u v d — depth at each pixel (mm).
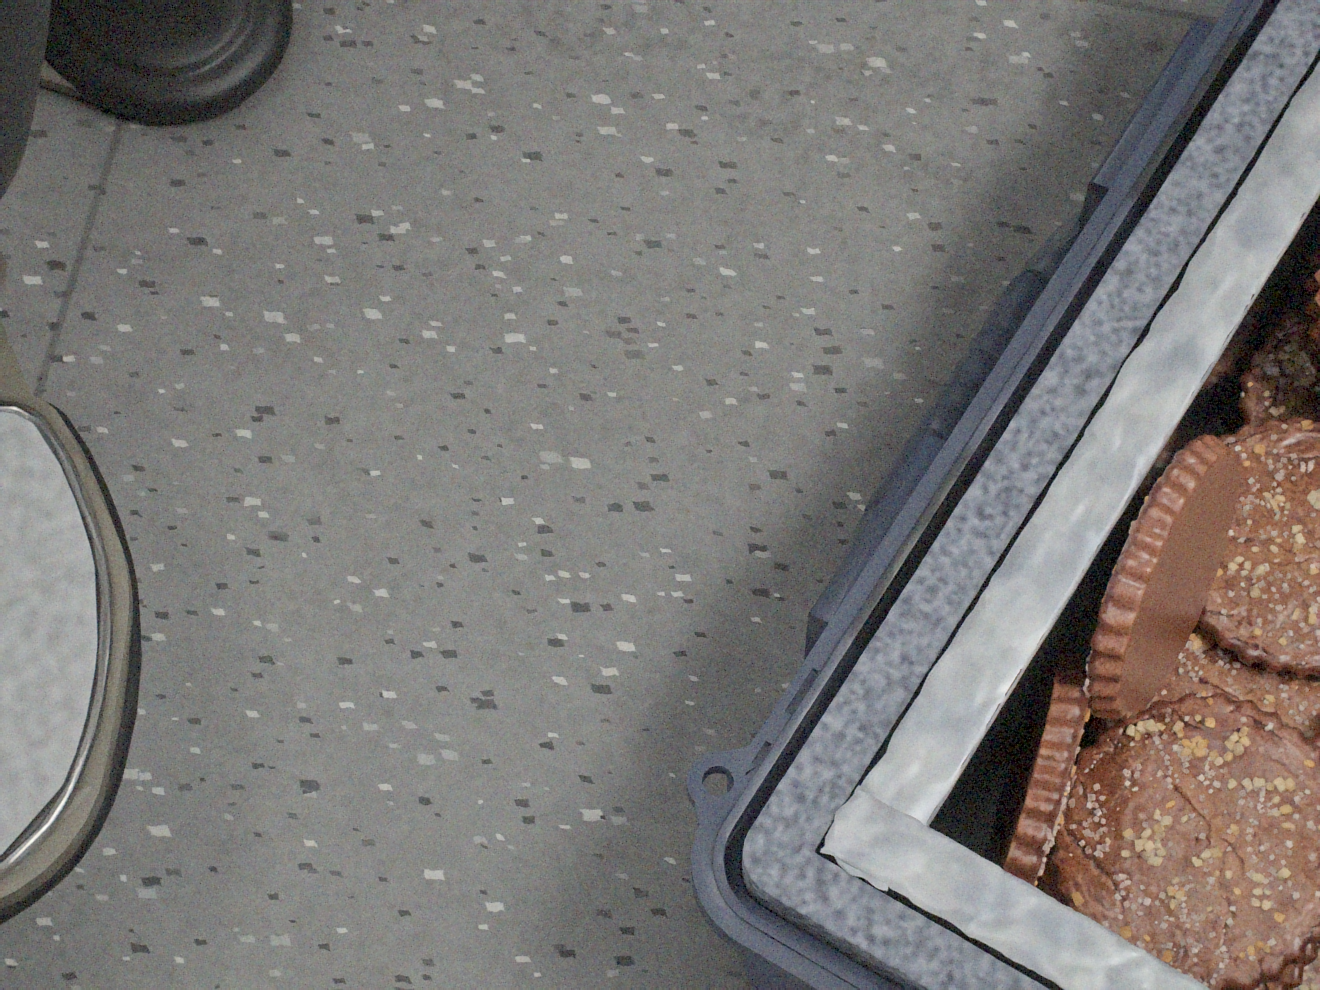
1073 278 1214
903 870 1121
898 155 1395
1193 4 1422
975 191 1389
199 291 1373
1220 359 1211
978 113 1403
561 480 1342
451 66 1411
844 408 1353
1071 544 1164
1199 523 1187
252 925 1275
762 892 1122
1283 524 1256
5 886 1173
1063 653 1257
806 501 1338
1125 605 1152
